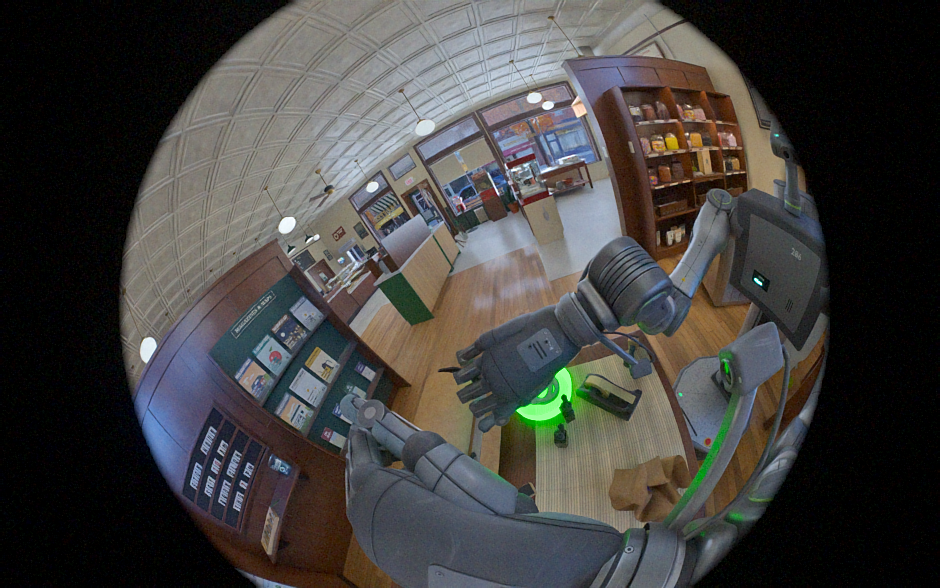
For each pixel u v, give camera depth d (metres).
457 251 4.808
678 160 1.134
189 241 0.906
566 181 5.038
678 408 0.276
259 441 0.695
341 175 4.291
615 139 1.327
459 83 2.657
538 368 0.210
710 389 0.562
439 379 0.482
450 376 0.487
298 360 1.256
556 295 2.185
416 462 0.079
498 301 2.633
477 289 3.147
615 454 0.294
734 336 0.727
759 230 0.146
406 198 6.362
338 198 6.001
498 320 2.339
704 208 0.305
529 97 2.625
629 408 0.311
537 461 0.367
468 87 2.977
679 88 0.528
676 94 0.671
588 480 0.281
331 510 0.879
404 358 2.631
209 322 0.623
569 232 3.213
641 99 0.924
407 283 2.758
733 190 0.883
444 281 3.751
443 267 3.883
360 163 4.371
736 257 0.263
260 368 0.917
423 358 2.439
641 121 0.982
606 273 0.177
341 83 1.199
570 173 5.219
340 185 4.957
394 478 0.066
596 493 0.251
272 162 1.655
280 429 0.905
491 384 0.223
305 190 3.454
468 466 0.074
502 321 2.293
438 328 2.811
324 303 1.507
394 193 6.203
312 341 1.430
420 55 1.369
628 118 0.989
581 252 2.585
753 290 0.217
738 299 0.777
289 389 1.100
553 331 0.212
